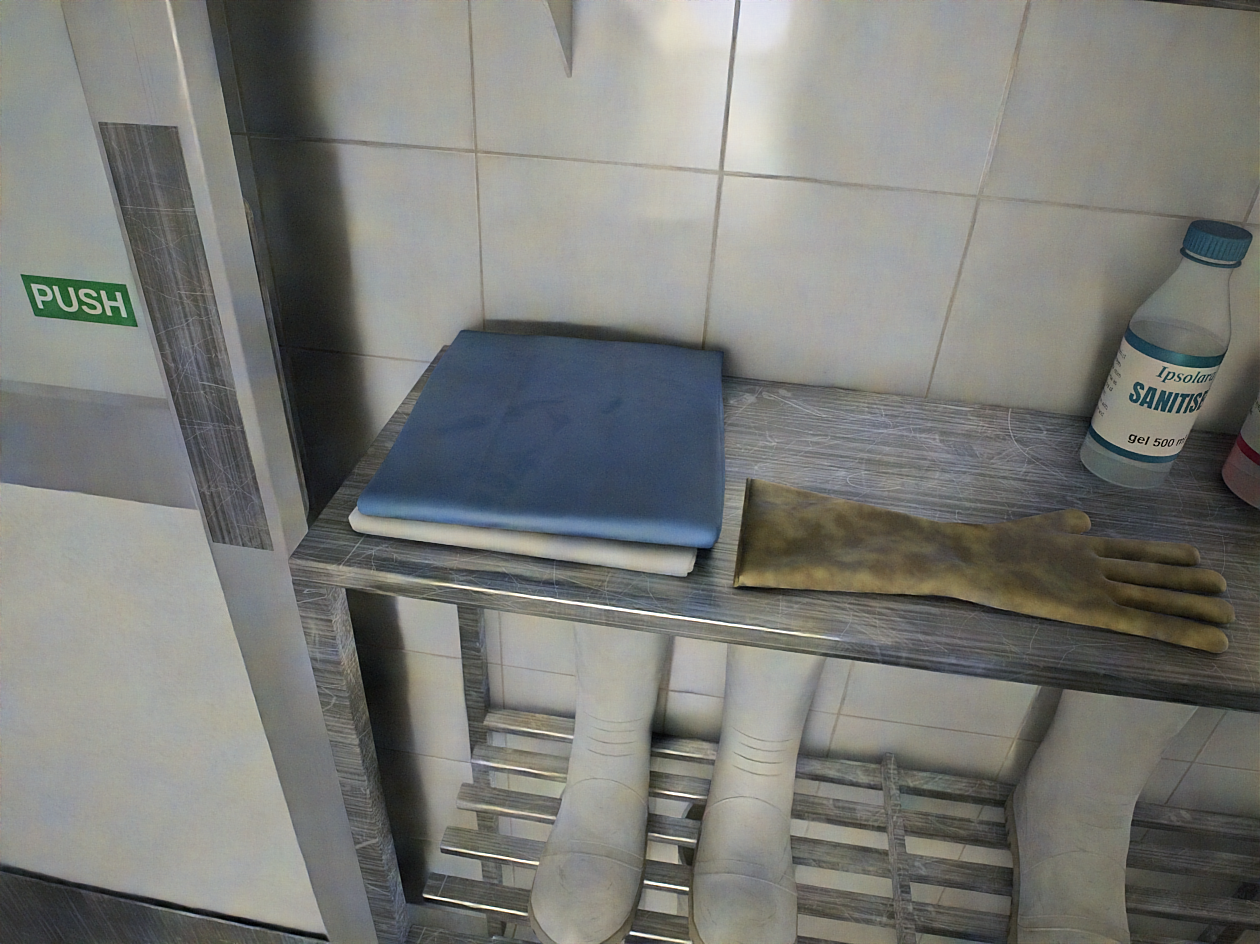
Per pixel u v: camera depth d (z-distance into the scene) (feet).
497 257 2.576
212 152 1.870
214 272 1.982
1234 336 2.364
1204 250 1.933
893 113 2.192
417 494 1.870
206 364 2.123
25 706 3.169
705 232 2.439
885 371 2.587
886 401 2.562
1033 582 1.856
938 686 3.256
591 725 2.912
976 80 2.120
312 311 2.774
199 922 3.832
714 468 2.011
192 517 2.484
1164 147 2.133
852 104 2.196
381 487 1.889
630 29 2.179
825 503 2.062
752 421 2.435
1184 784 3.350
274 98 2.411
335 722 2.171
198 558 2.574
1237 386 2.440
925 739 3.424
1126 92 2.080
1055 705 3.220
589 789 2.935
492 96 2.321
